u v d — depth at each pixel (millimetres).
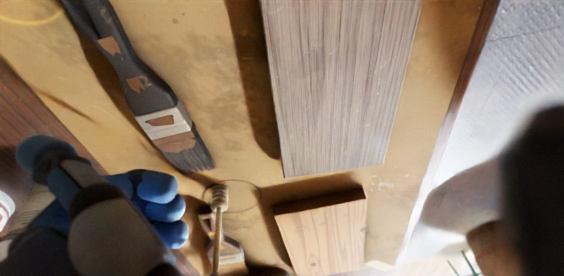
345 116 266
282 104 250
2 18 199
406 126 309
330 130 277
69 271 82
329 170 320
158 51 226
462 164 1840
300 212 376
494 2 223
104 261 81
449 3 220
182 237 151
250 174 341
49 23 205
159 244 92
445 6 222
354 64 229
